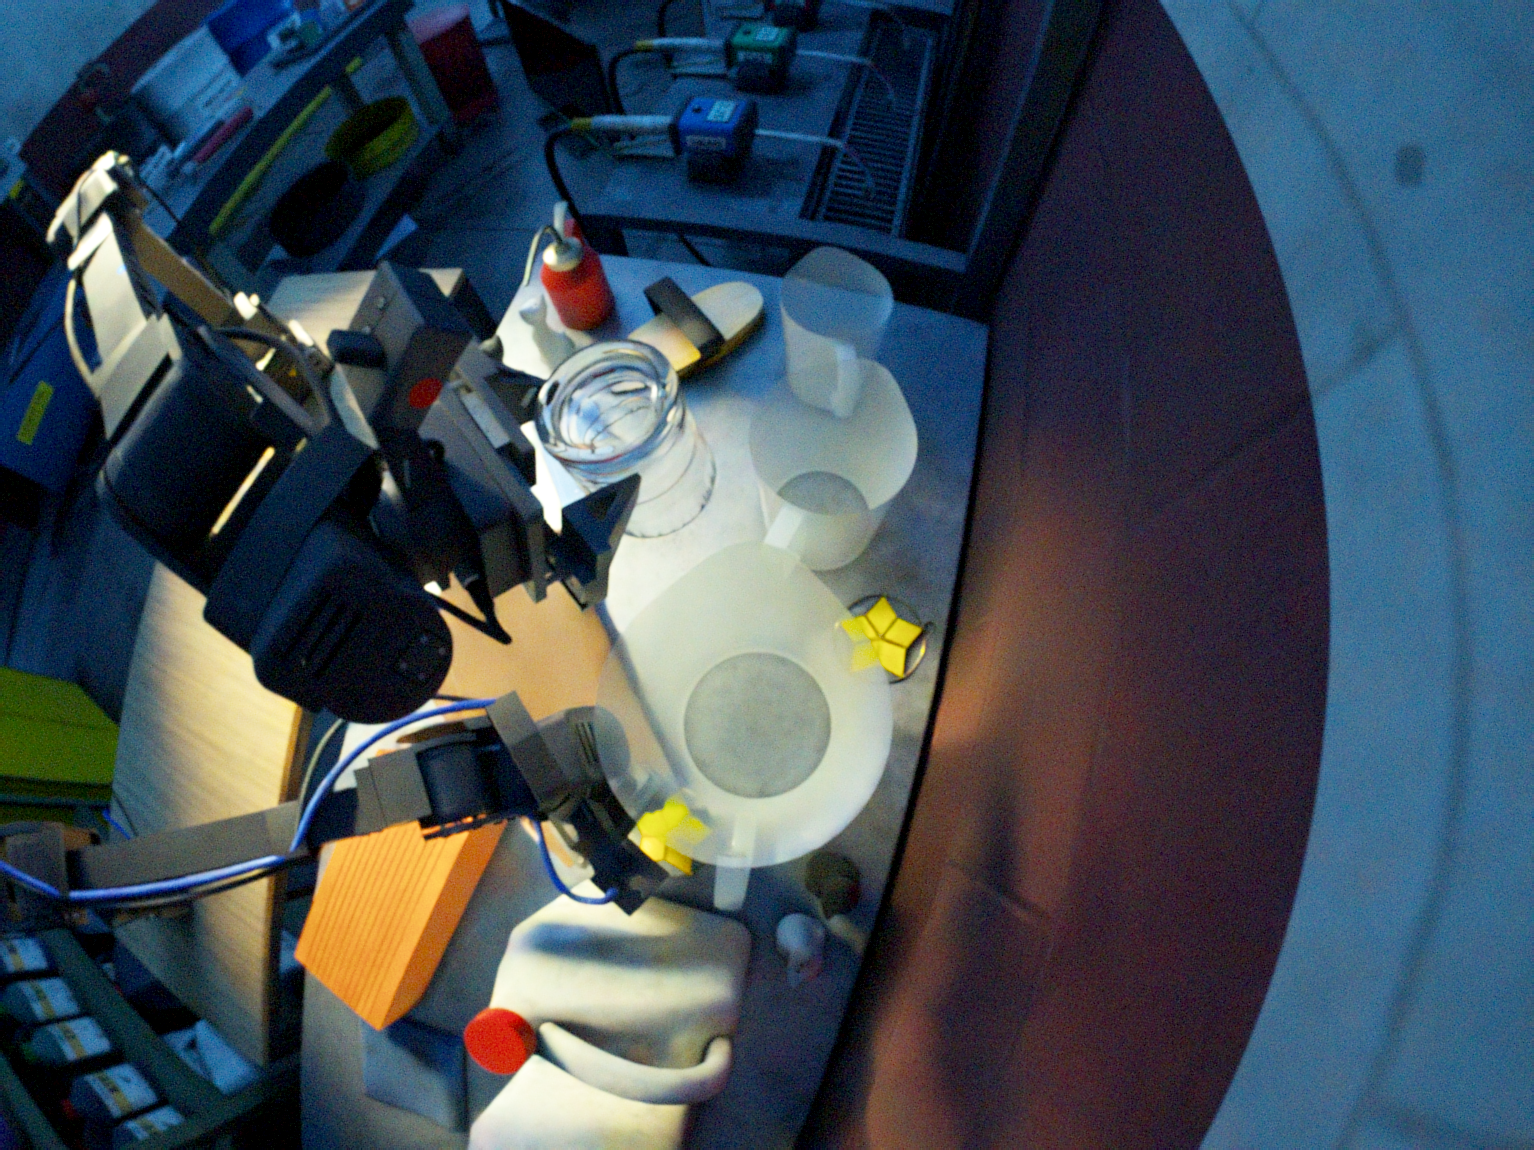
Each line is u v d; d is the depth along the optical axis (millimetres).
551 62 1779
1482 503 72
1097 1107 147
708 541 670
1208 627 198
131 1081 383
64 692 1432
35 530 1830
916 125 935
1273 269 168
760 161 860
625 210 812
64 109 1096
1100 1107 145
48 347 1463
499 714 413
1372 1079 52
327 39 1225
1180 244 251
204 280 475
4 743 822
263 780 608
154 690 645
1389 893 77
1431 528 91
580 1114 406
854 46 964
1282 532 160
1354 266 119
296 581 162
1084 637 317
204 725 629
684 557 667
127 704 641
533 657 638
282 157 2376
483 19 2604
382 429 189
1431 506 91
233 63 1917
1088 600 323
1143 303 298
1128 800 223
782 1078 514
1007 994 260
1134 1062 143
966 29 527
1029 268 594
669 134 780
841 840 583
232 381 191
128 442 144
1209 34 185
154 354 152
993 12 934
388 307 166
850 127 939
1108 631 288
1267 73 144
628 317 755
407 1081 506
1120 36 314
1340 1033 70
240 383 203
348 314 788
